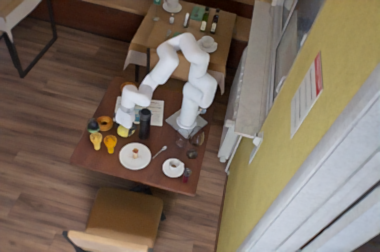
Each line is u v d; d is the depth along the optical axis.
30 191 2.445
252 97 2.063
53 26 3.398
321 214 1.054
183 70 2.416
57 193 2.463
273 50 2.338
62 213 2.375
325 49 1.117
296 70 1.420
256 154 1.792
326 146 0.870
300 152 1.096
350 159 0.852
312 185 0.969
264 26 2.577
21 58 3.286
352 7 0.975
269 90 2.072
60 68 3.273
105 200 1.995
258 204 1.468
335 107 0.908
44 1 3.431
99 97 3.107
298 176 1.018
